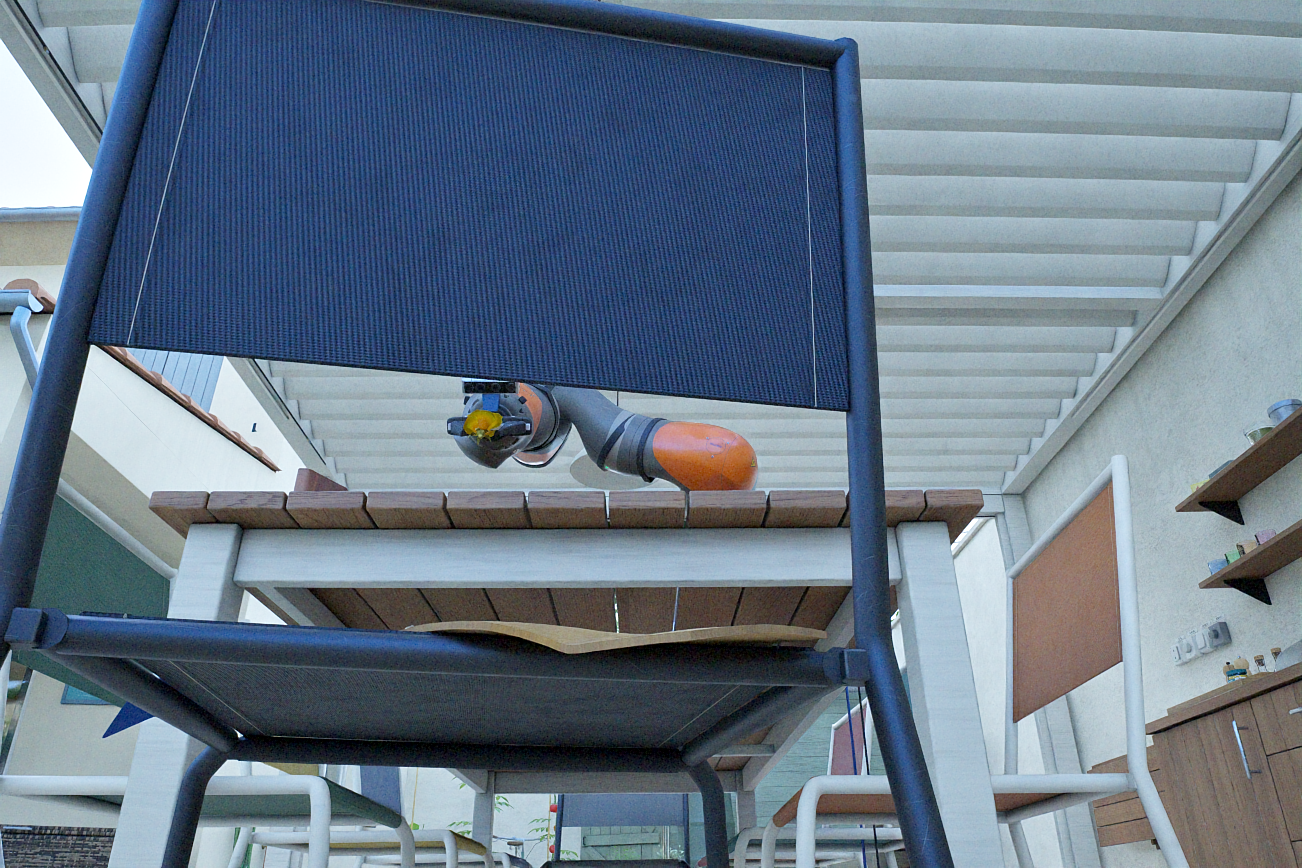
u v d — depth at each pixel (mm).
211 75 536
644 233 559
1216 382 3477
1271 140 2882
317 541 1068
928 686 977
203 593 1015
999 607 5671
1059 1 2474
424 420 4617
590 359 525
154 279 490
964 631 1009
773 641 513
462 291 523
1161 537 3863
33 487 439
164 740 933
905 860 6675
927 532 1068
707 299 553
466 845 1816
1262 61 2659
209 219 507
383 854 2040
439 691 595
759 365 546
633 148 578
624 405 4469
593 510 1039
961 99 2813
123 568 1407
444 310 518
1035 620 1467
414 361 504
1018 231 3356
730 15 2485
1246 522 3294
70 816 5387
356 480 5162
